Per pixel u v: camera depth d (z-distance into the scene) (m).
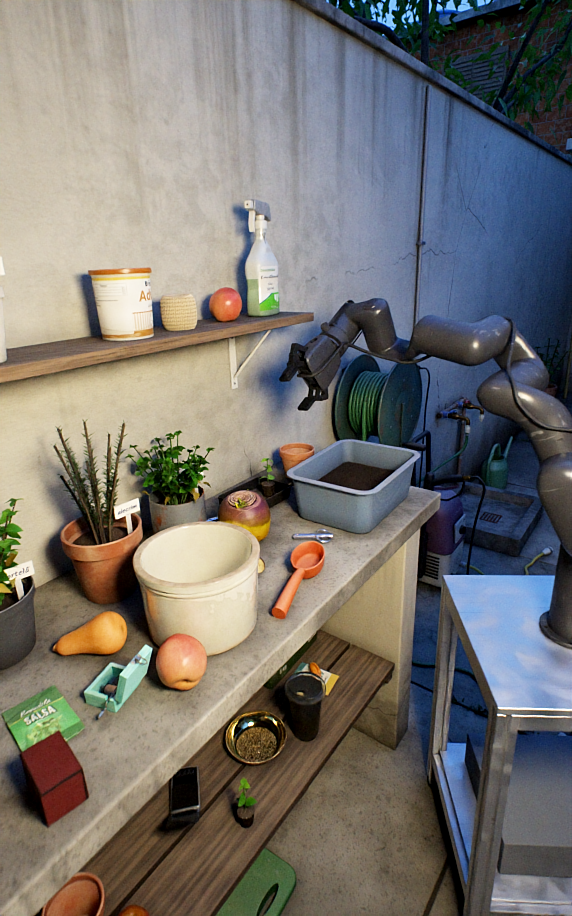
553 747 1.360
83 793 0.634
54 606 1.010
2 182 0.892
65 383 1.051
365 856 1.361
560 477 0.928
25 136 0.908
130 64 1.040
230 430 1.481
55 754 0.643
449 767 1.427
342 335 1.235
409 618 1.530
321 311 1.742
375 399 1.807
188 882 1.013
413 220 2.164
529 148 3.267
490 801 1.013
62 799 0.616
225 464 1.490
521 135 3.087
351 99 1.662
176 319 1.092
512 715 0.940
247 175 1.355
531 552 2.702
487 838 1.047
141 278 0.966
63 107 0.951
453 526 2.309
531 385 1.034
